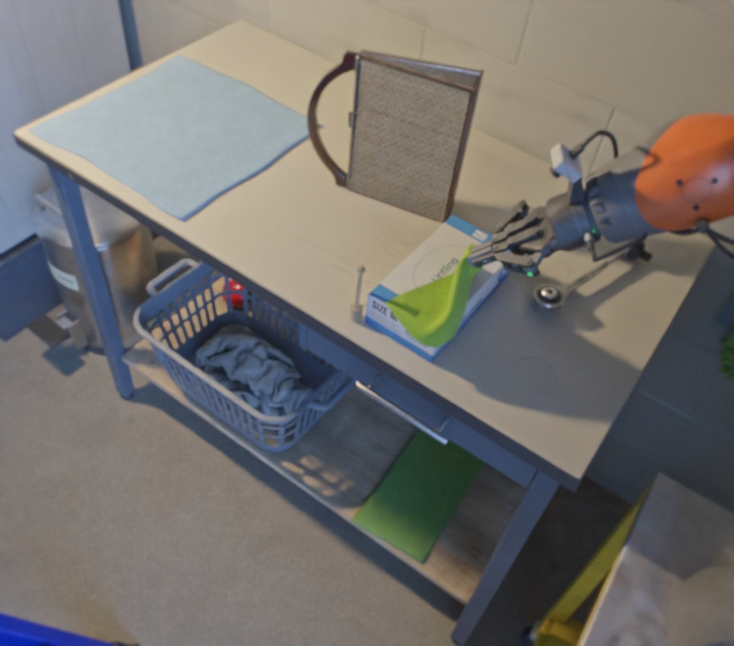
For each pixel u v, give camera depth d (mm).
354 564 1741
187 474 1851
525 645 1649
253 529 1773
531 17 1275
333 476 1685
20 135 1319
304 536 1774
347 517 1622
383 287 1068
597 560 1266
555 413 1030
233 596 1663
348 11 1496
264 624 1629
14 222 1893
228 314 1920
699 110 1203
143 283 1942
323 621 1647
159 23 1866
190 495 1815
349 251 1205
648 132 1277
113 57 1893
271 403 1732
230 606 1648
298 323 1809
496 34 1334
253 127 1399
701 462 1681
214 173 1297
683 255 1283
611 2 1181
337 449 1733
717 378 1510
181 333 1915
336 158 1367
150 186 1255
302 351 1856
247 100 1456
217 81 1488
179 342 1818
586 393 1059
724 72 1144
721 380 1507
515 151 1440
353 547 1768
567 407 1039
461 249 1139
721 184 803
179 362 1578
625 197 855
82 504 1771
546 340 1119
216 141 1358
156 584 1663
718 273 1362
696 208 825
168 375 1824
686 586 950
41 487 1789
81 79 1842
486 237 1164
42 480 1801
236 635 1608
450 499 1666
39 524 1728
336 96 1505
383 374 1145
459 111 1107
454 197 1274
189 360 1854
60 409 1938
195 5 1750
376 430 1779
